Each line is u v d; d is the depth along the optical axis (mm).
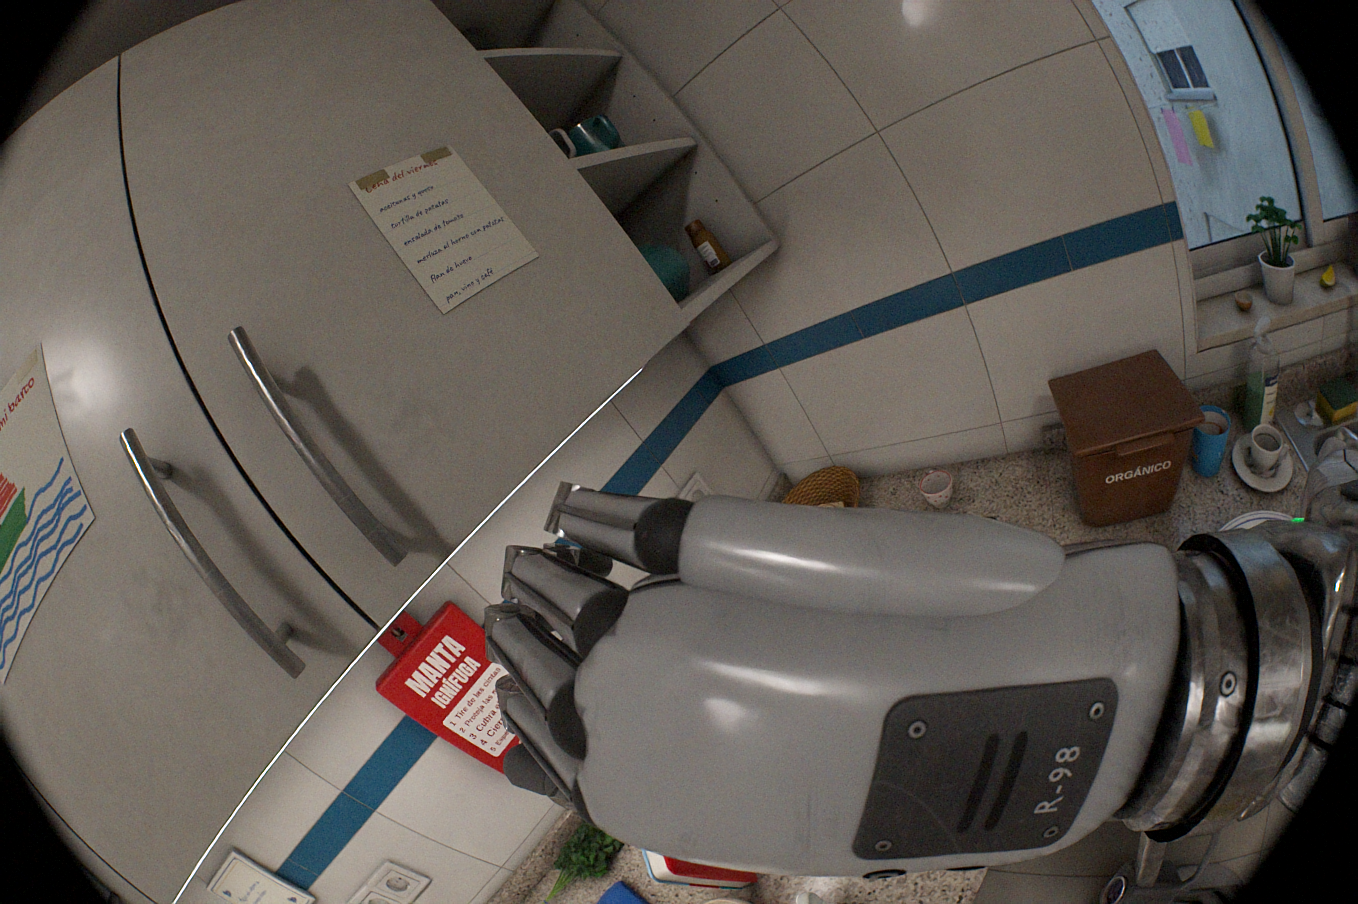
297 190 189
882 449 820
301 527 181
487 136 305
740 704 52
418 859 328
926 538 57
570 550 154
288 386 187
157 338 118
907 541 58
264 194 170
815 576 60
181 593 114
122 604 77
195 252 135
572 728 65
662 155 548
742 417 983
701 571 67
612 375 355
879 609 55
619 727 59
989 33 248
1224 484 220
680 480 820
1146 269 297
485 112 305
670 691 57
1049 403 532
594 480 696
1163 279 281
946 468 735
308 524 185
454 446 258
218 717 106
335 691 360
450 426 258
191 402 137
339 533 197
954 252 501
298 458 187
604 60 505
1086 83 205
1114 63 151
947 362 620
